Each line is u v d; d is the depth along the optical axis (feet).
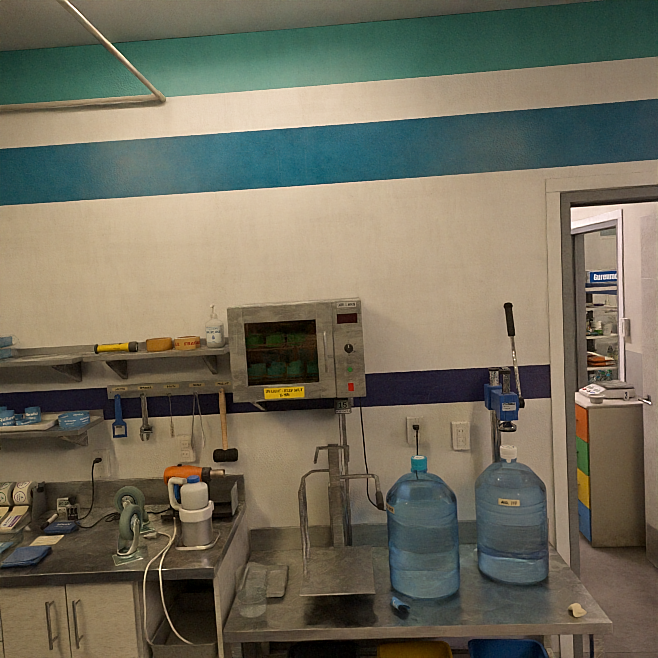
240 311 6.932
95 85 7.956
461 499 8.202
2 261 8.231
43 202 8.130
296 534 8.289
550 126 7.709
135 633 6.606
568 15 7.581
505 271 7.902
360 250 7.971
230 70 7.850
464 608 6.619
